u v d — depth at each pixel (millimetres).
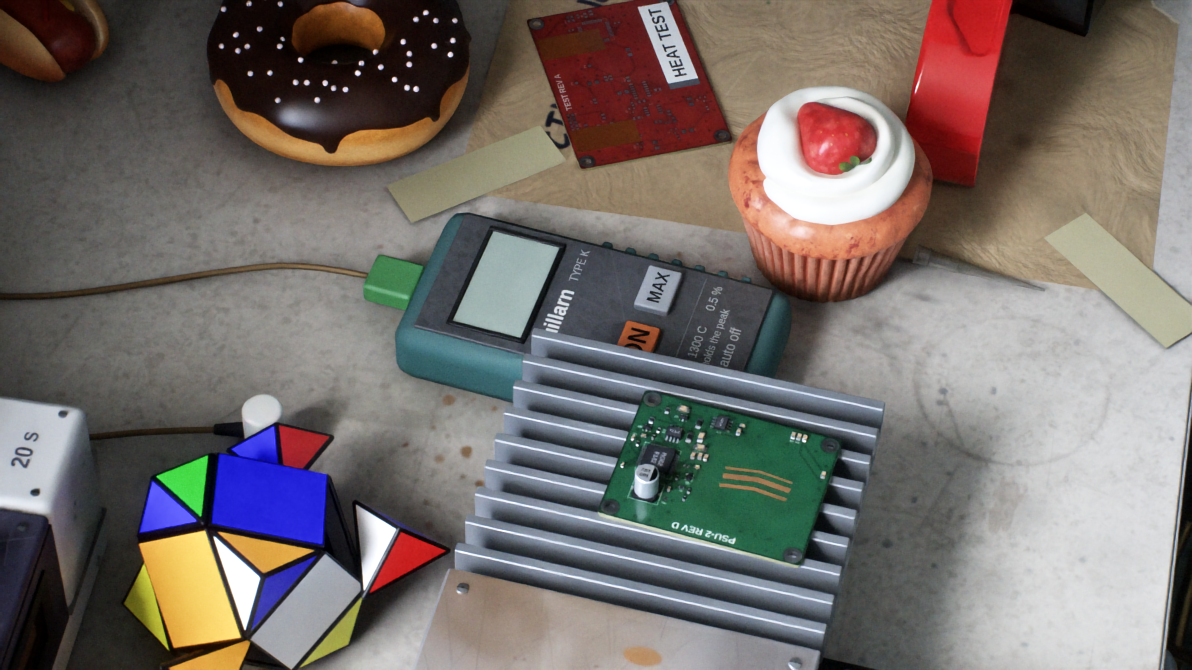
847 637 1117
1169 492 1161
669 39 1297
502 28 1301
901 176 1174
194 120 1267
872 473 1162
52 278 1213
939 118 1224
